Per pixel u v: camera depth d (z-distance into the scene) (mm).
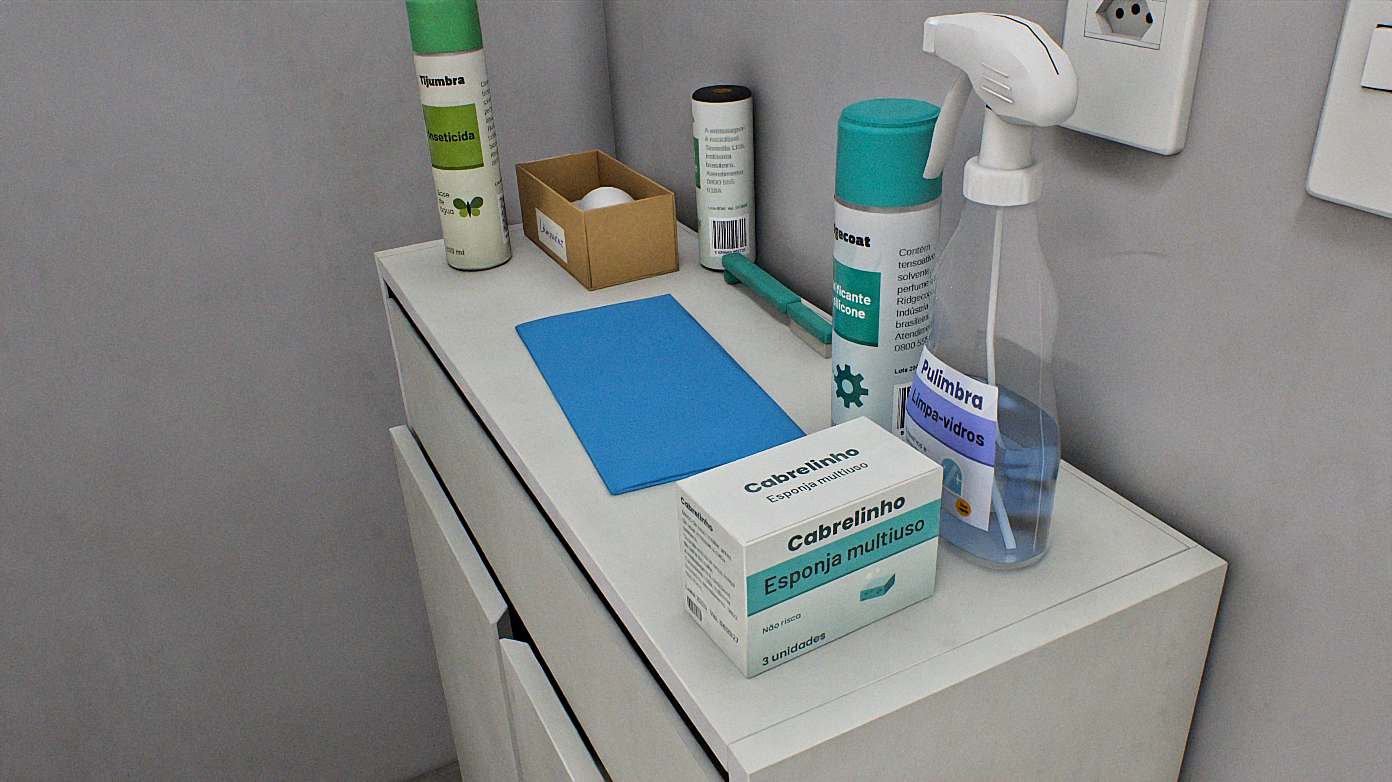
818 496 479
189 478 1123
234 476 1144
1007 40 450
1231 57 486
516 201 1162
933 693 473
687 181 1041
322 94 1030
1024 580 538
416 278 947
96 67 937
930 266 589
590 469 651
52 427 1041
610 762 657
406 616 1316
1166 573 537
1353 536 491
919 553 512
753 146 892
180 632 1189
